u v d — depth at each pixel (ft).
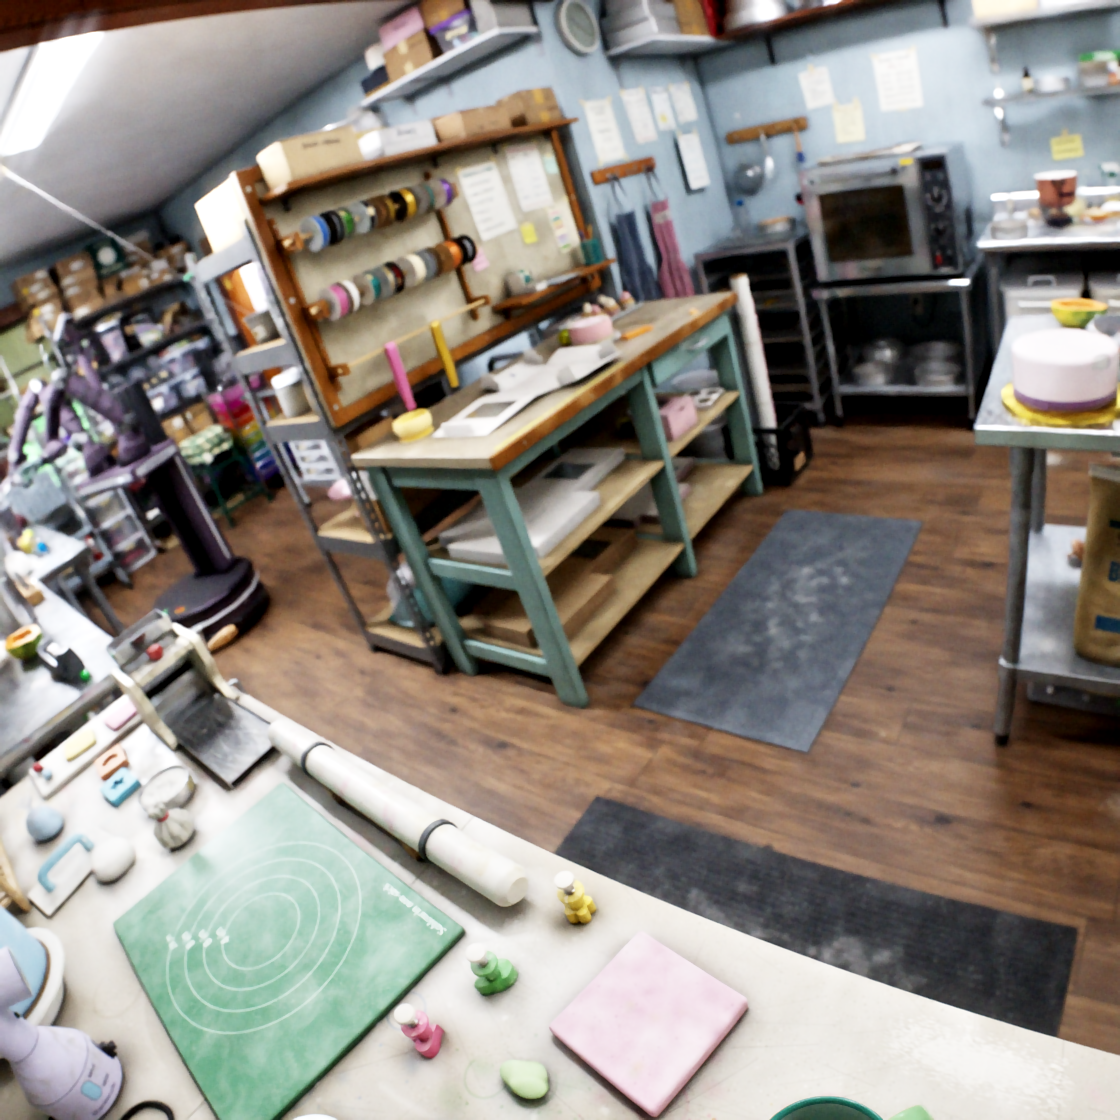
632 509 9.405
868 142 10.236
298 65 9.136
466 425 6.386
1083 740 4.943
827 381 13.194
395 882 2.330
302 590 11.778
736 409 9.500
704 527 9.761
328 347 6.726
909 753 5.510
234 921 2.316
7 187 8.278
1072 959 3.582
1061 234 7.631
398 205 6.754
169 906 2.443
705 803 5.767
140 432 9.485
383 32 8.455
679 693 7.033
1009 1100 1.223
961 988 3.719
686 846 5.422
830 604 7.512
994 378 4.403
